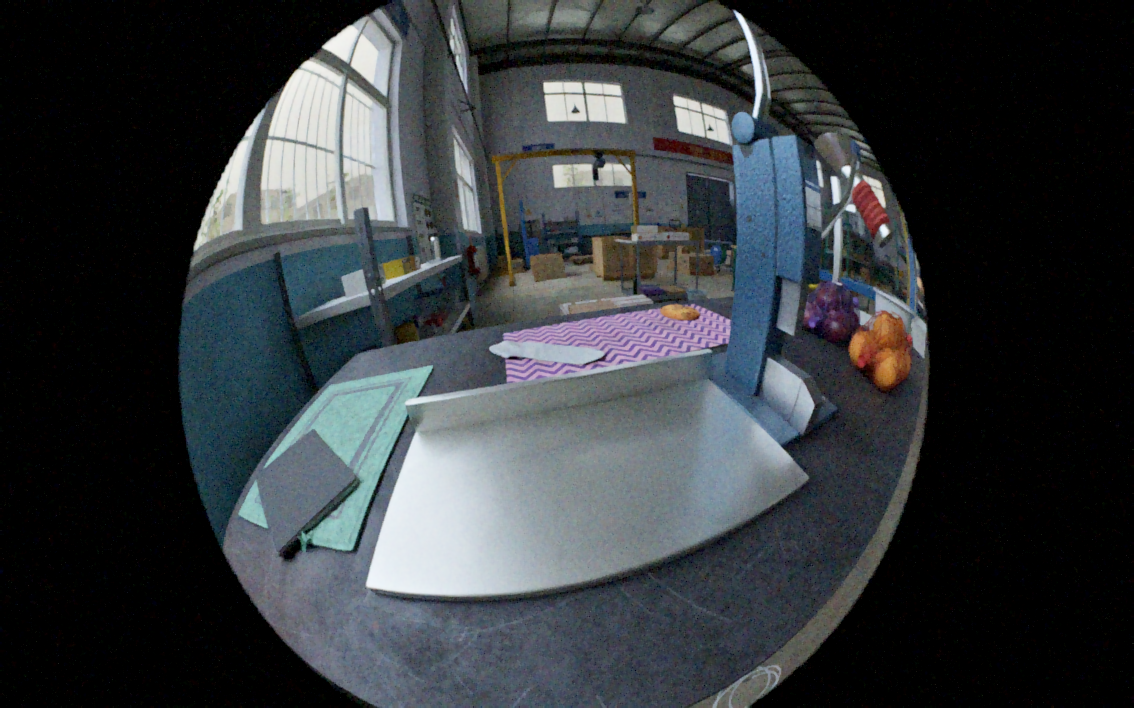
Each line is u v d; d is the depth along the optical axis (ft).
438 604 0.444
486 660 0.334
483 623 0.413
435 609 0.431
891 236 0.837
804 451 0.652
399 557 0.512
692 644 0.310
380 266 2.952
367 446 0.940
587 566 0.497
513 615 0.433
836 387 0.877
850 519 0.354
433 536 0.578
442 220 9.811
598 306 7.519
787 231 0.594
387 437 0.992
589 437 0.875
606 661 0.324
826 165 30.428
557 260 20.166
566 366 1.403
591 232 34.411
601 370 1.000
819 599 0.231
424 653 0.325
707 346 1.429
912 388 0.522
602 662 0.323
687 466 0.701
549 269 20.070
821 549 0.349
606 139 29.217
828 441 0.640
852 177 0.475
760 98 0.459
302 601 0.317
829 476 0.523
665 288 11.854
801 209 0.506
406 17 2.871
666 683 0.247
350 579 0.450
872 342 0.789
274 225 2.129
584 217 33.466
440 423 0.976
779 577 0.357
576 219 33.387
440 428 0.988
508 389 0.960
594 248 18.396
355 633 0.313
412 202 7.115
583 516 0.617
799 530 0.435
